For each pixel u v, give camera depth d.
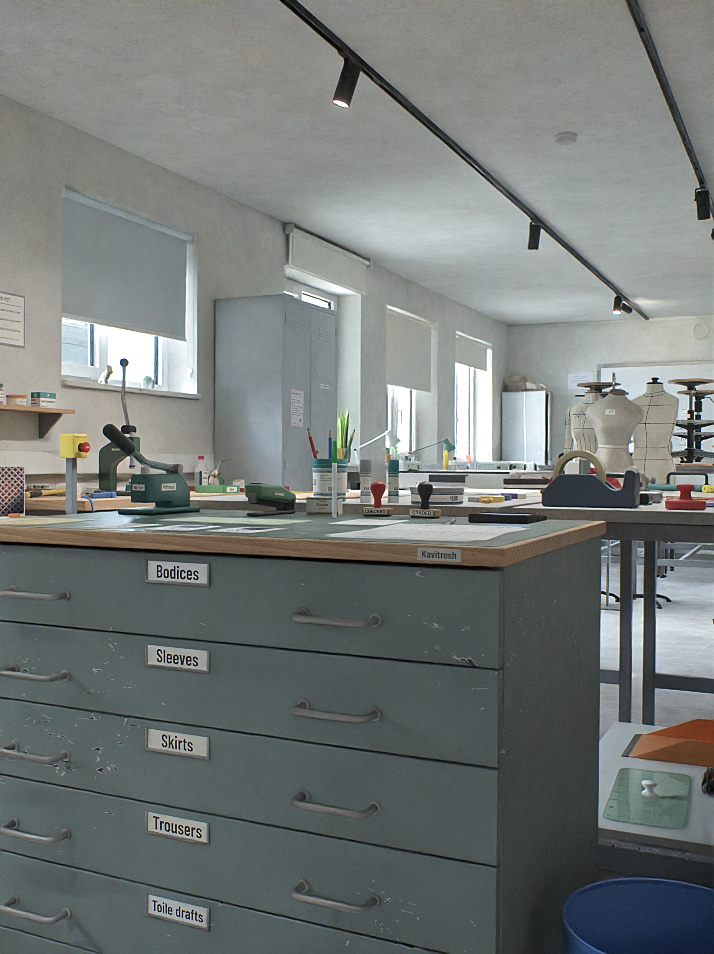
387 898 1.323
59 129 4.485
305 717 1.374
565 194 5.691
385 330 7.933
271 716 1.397
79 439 3.642
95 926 1.538
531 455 10.708
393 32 3.554
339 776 1.352
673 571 9.201
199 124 4.539
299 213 6.165
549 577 1.482
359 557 1.322
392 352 8.204
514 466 9.514
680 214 6.122
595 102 4.232
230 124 4.538
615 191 5.618
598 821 1.957
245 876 1.418
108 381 5.129
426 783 1.297
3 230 4.183
